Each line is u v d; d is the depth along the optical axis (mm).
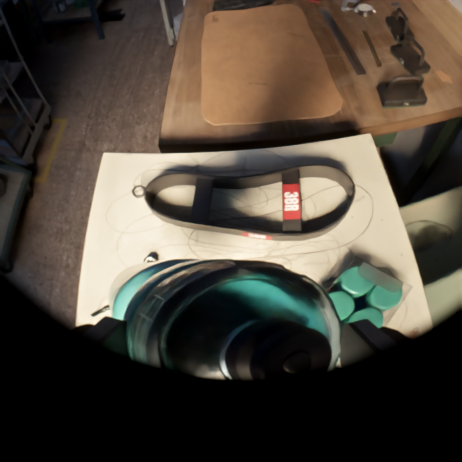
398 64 722
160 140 570
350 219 328
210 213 350
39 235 1018
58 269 888
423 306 200
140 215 342
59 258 940
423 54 661
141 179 391
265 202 362
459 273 251
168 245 308
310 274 271
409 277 241
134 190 347
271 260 292
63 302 744
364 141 432
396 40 795
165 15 2173
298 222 311
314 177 389
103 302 225
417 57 706
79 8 2451
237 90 676
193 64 763
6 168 1165
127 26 2613
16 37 1908
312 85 678
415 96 598
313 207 350
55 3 2329
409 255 267
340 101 631
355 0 976
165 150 568
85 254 279
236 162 418
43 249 957
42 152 1469
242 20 914
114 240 305
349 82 684
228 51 794
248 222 338
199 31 884
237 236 321
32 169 1334
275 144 573
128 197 364
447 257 364
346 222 325
